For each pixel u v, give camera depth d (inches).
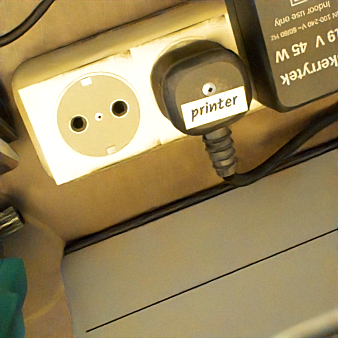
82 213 13.61
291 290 10.11
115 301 11.24
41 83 11.02
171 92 10.51
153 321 10.43
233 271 10.99
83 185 13.41
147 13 12.56
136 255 12.38
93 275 12.19
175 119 10.71
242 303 10.18
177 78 10.45
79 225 13.68
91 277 12.15
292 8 10.38
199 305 10.45
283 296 10.04
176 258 11.88
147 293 11.17
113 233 13.50
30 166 13.01
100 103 11.37
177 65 10.51
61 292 14.10
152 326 10.33
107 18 12.42
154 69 11.18
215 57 10.50
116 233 13.51
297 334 9.29
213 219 12.73
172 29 11.31
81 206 13.55
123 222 13.90
